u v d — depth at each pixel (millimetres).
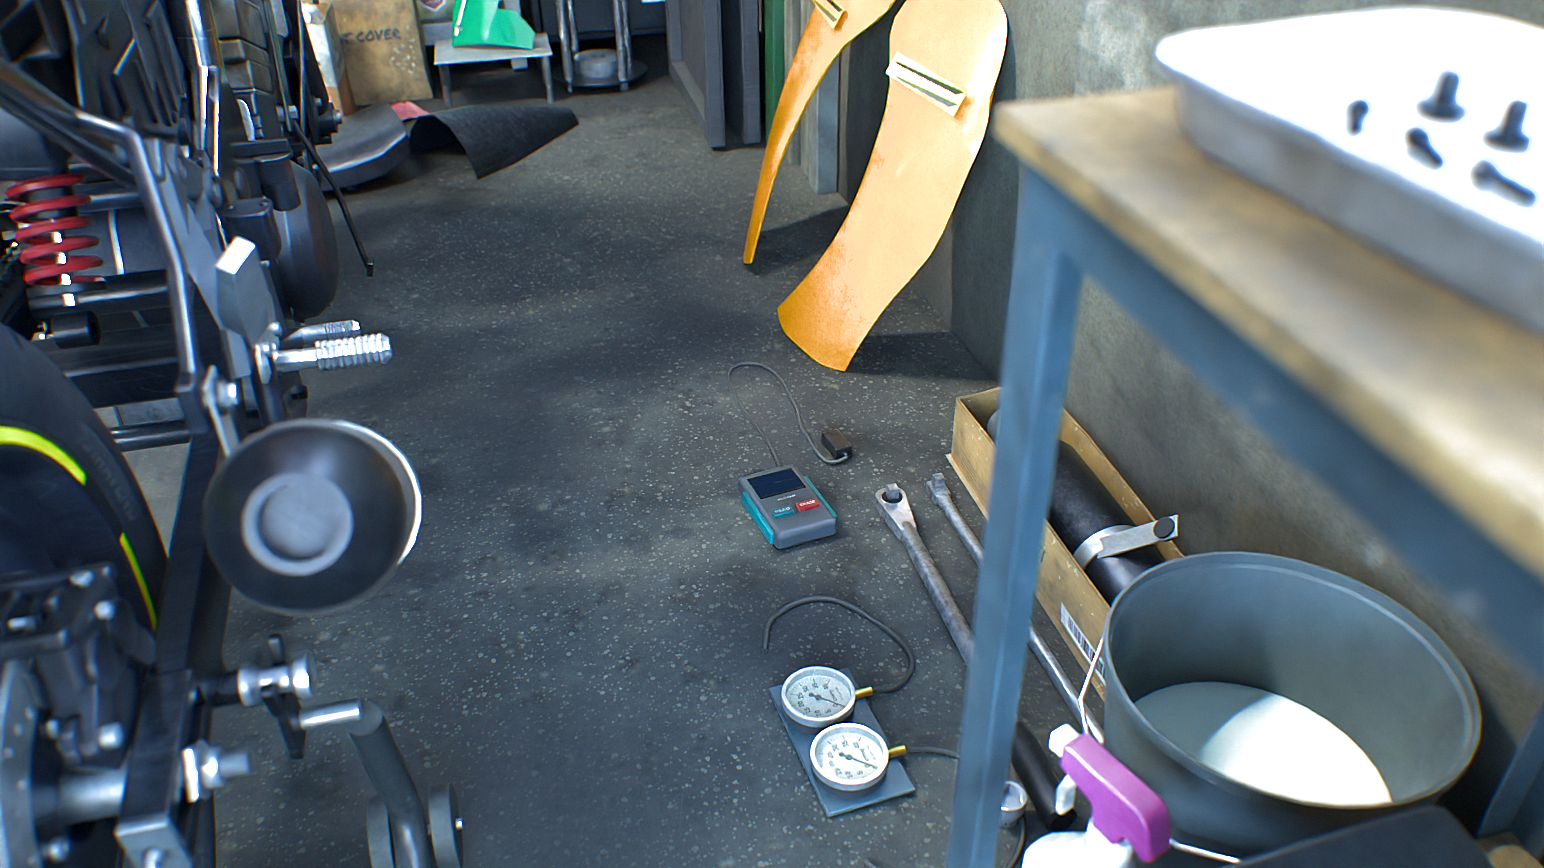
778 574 1373
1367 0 906
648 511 1477
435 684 1234
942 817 1085
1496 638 255
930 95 1555
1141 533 1223
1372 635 969
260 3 1421
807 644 1276
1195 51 397
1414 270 315
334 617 1322
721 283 2005
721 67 2421
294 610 618
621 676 1240
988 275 1684
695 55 2711
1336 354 279
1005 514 510
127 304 1097
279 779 1132
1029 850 891
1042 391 498
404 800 959
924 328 1862
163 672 731
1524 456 243
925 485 1514
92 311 991
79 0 697
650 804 1102
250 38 1269
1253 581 1011
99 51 831
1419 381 268
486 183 2399
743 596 1342
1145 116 420
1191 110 379
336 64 2572
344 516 600
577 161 2495
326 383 1749
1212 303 321
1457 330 287
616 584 1363
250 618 1323
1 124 750
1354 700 996
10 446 693
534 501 1498
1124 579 1216
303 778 1133
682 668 1249
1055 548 1272
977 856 626
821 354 1765
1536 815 803
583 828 1080
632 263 2075
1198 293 326
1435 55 422
